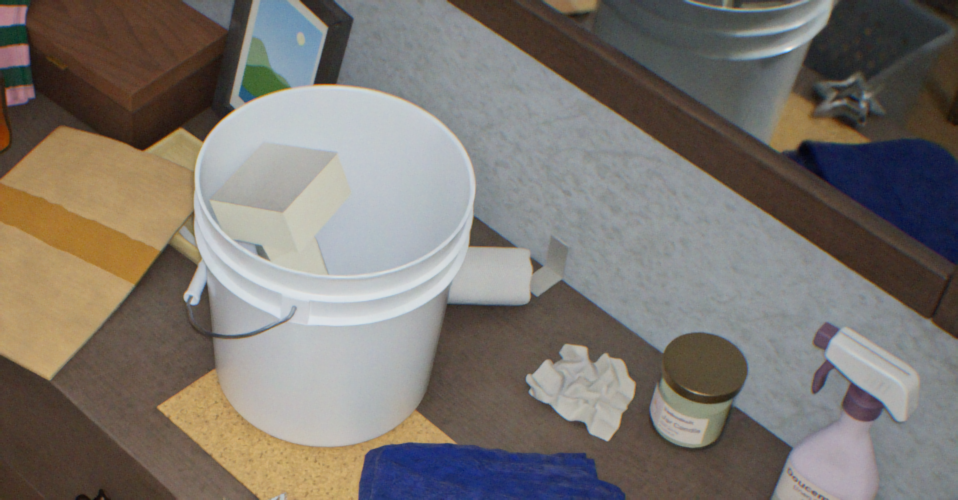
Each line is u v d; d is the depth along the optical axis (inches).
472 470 62.76
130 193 71.05
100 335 67.63
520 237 71.81
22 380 69.55
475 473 62.72
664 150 62.85
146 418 65.19
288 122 62.68
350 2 71.84
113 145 72.94
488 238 71.73
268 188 60.45
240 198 60.55
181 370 66.70
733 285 63.95
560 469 63.54
